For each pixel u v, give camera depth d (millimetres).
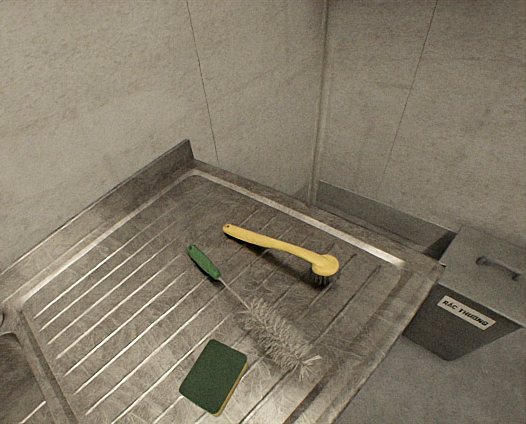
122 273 590
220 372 383
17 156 556
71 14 476
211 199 658
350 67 950
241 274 509
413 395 1041
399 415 1017
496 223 910
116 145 686
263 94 904
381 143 1057
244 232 541
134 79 621
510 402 928
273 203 591
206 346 411
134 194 712
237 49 745
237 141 951
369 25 817
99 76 570
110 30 532
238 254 540
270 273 493
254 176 1121
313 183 1474
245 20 707
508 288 766
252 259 524
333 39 924
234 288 497
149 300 526
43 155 589
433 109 844
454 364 1058
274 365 402
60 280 629
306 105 1086
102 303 556
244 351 426
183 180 734
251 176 1108
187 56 668
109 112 628
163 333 481
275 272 494
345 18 851
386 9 755
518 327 733
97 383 457
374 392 1089
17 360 638
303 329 422
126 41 563
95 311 548
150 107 685
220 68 746
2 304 625
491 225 928
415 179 1046
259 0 697
